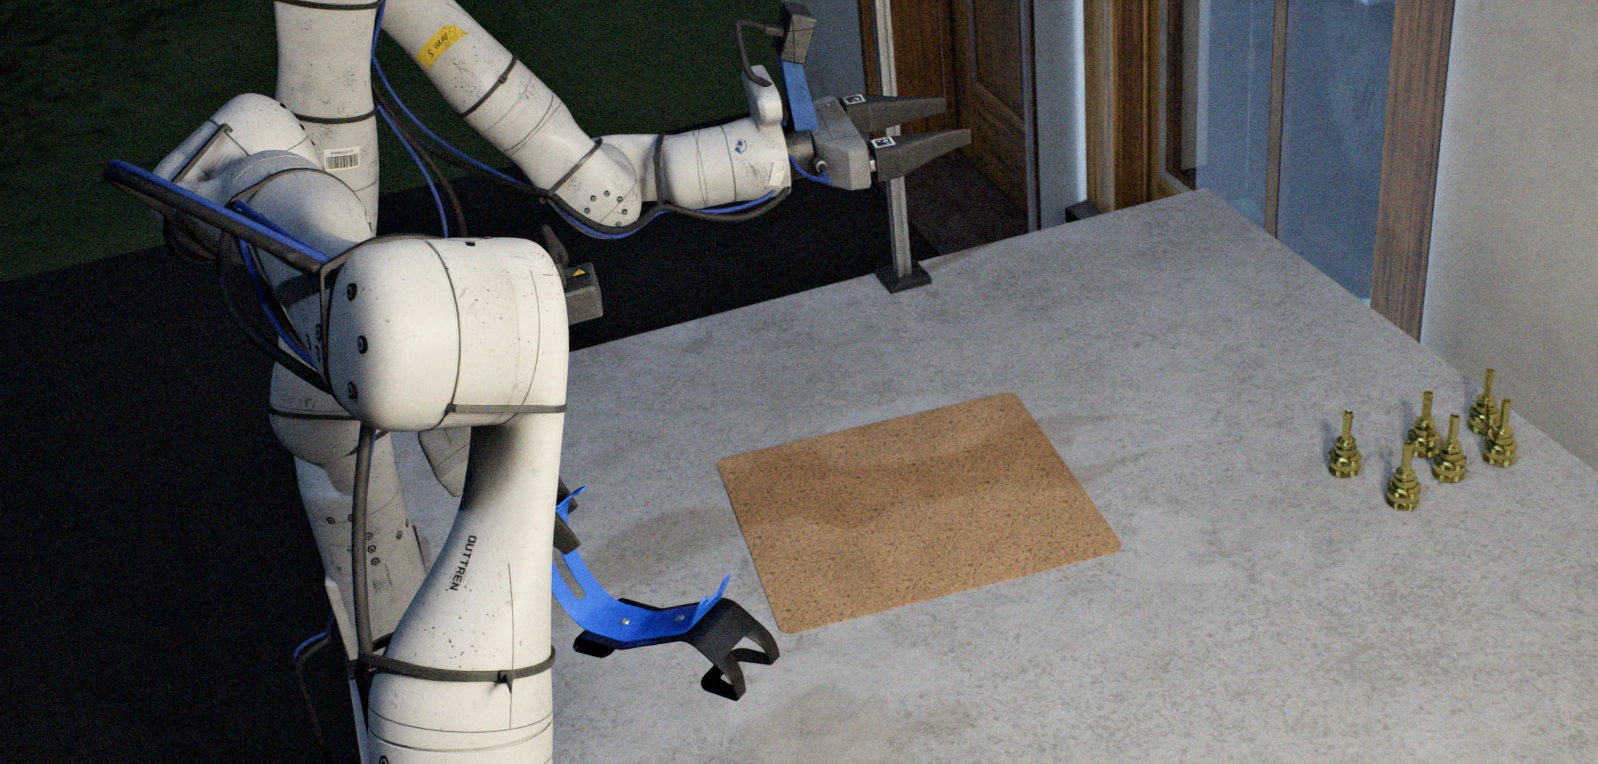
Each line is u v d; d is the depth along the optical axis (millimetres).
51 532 3501
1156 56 2975
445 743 796
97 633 3189
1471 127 2031
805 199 4474
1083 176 3224
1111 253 2268
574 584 1775
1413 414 1874
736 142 1491
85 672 3092
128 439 3791
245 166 953
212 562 3346
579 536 1847
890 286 2232
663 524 1849
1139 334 2082
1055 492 1818
